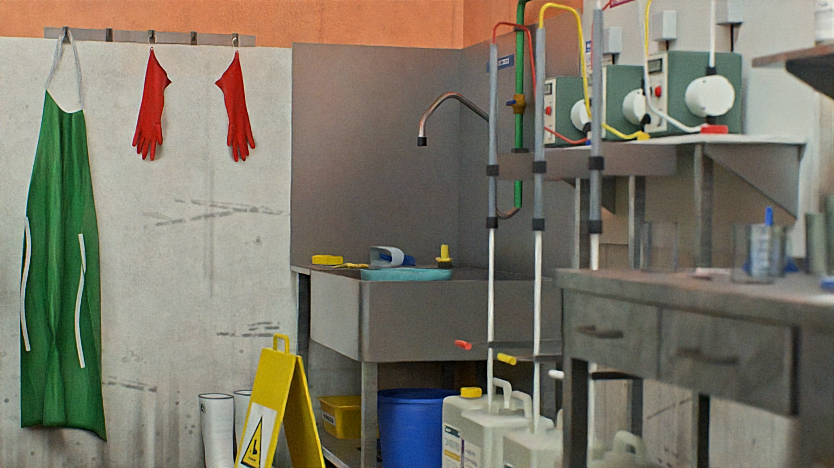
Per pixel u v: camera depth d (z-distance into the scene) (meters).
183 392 5.284
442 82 5.505
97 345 5.043
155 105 5.179
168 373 5.269
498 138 5.080
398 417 4.424
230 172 5.315
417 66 5.479
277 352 4.154
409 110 5.474
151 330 5.250
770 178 3.078
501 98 5.051
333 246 5.407
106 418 5.214
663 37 3.671
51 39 5.142
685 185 3.626
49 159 5.068
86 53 5.174
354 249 5.428
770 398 2.025
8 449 5.128
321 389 5.416
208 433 5.051
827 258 2.986
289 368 4.041
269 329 5.362
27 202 5.046
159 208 5.250
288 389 4.027
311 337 4.967
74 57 5.164
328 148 5.396
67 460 5.181
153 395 5.256
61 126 5.087
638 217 3.472
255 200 5.340
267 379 4.173
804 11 3.080
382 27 5.453
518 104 4.761
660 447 3.810
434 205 5.505
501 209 5.044
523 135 4.828
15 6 5.108
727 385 2.149
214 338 5.310
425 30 5.497
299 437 4.197
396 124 5.462
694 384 2.254
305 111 5.371
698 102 3.187
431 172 5.500
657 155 3.112
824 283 2.260
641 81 3.546
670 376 2.337
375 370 4.294
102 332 5.205
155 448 5.261
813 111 3.046
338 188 5.408
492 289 3.758
